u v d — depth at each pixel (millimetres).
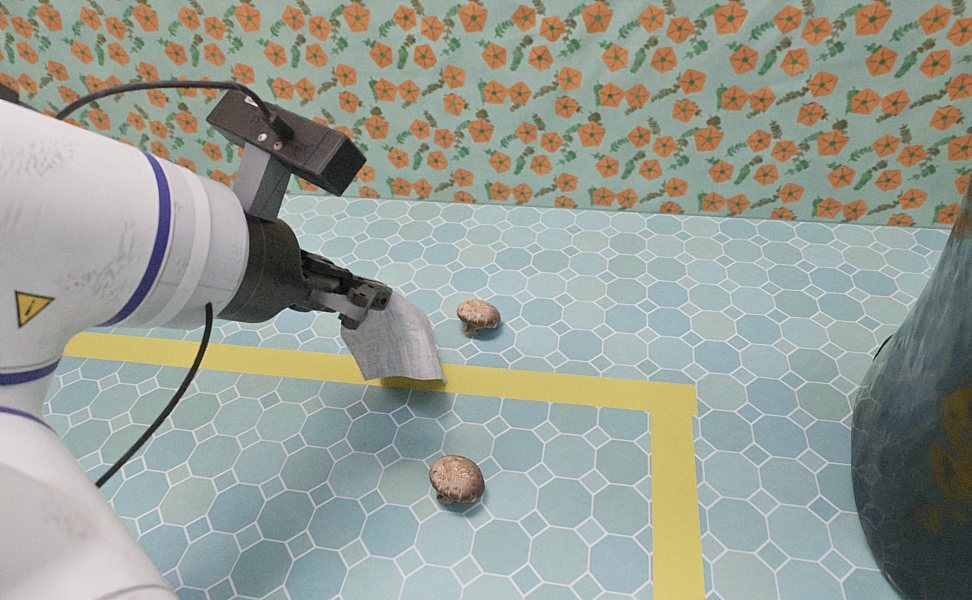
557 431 579
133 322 339
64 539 211
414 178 867
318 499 538
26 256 271
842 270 729
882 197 765
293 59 784
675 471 540
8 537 190
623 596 463
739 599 457
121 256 303
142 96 858
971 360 373
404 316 550
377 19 733
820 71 685
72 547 213
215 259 349
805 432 563
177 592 482
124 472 568
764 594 459
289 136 379
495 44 728
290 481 552
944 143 711
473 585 475
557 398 608
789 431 565
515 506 523
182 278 335
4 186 259
